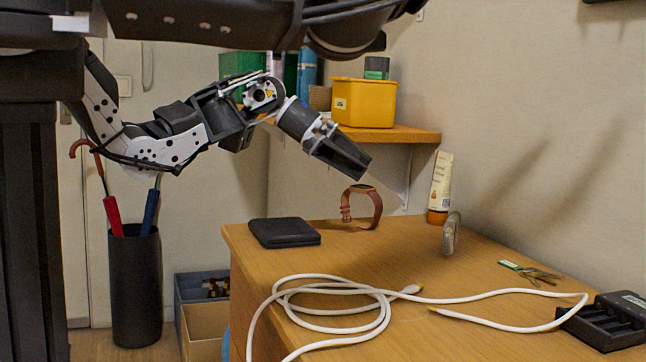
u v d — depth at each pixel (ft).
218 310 6.500
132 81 6.652
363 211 4.505
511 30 2.687
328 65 5.208
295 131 2.518
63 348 1.533
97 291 7.015
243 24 0.961
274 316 1.813
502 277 2.254
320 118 2.524
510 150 2.730
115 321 6.643
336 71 5.012
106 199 6.225
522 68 2.621
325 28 1.054
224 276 7.536
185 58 6.823
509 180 2.744
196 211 7.315
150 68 6.696
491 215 2.892
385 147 3.654
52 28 0.900
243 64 5.299
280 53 1.084
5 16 0.827
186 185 7.188
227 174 7.359
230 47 1.058
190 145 2.300
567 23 2.322
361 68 4.474
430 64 3.446
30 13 0.898
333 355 1.547
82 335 6.907
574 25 2.283
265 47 1.061
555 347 1.640
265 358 2.155
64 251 6.795
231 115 2.411
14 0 0.836
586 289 2.147
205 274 7.428
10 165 1.369
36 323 1.483
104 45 6.439
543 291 2.061
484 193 2.947
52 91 1.265
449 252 2.453
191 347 5.472
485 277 2.246
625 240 2.064
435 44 3.380
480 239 2.811
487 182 2.920
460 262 2.426
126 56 6.560
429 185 3.499
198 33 1.005
